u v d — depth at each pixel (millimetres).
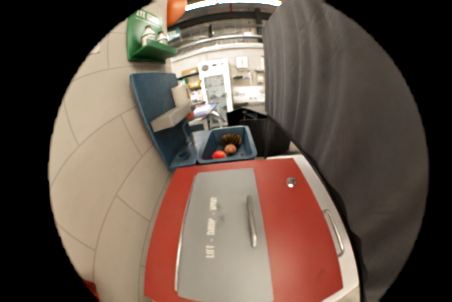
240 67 1995
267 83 777
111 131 186
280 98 633
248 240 229
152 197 398
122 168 248
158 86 342
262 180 366
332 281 109
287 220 258
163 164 508
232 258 200
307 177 1196
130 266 161
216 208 298
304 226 237
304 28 125
